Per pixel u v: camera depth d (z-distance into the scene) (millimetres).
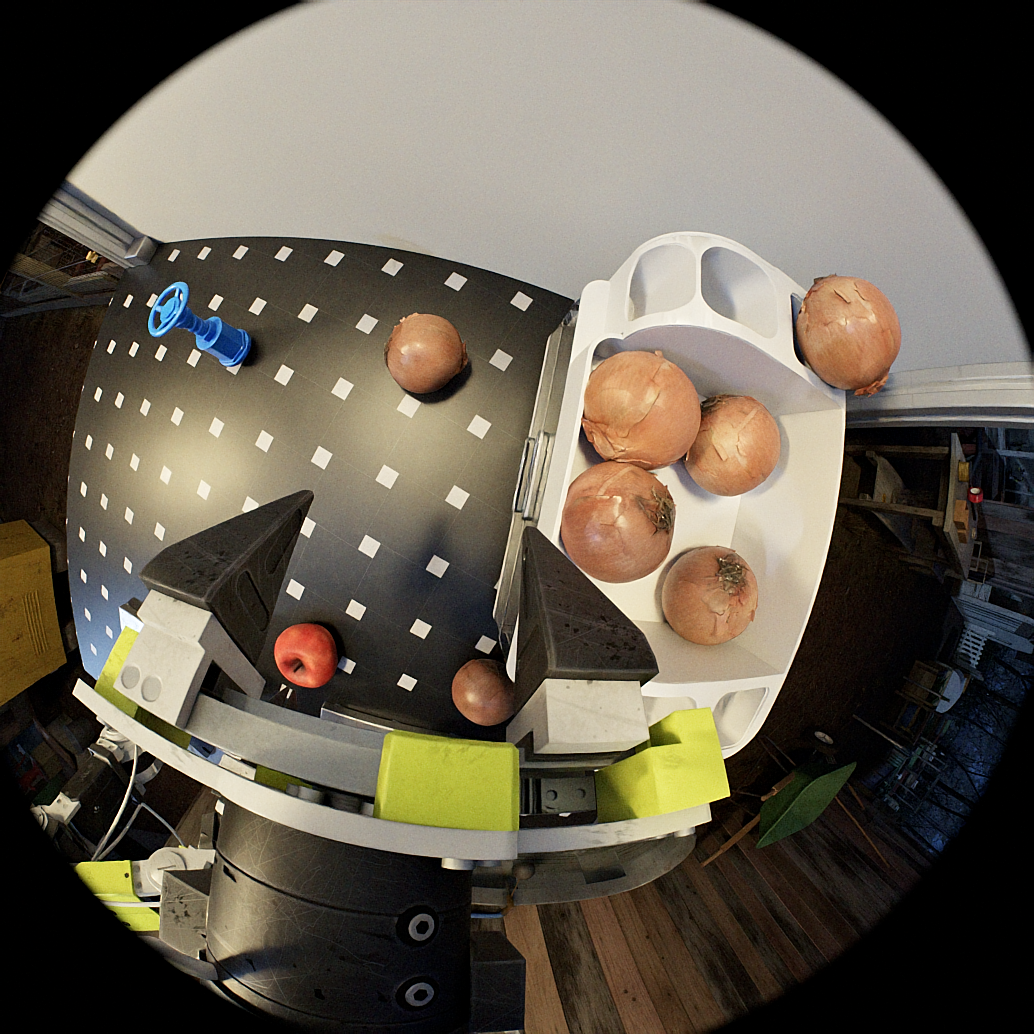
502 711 316
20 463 769
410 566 359
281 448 324
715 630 196
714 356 172
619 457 189
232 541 75
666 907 940
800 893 733
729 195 125
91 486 278
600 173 152
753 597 197
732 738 189
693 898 971
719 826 1576
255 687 77
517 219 228
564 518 196
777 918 615
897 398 166
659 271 178
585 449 236
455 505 356
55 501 914
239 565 70
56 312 678
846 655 1787
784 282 139
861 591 1705
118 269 537
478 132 135
